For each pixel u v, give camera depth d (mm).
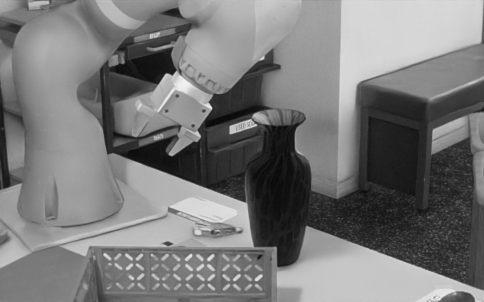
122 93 3946
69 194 2016
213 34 1384
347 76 3908
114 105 3516
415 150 3858
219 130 3905
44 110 1951
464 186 4158
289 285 1799
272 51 4026
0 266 1873
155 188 2254
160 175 2331
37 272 1844
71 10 1975
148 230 2035
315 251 1934
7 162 4085
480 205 1981
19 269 1855
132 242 1979
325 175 4070
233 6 1359
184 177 4290
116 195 2119
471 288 1772
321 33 3879
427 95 3767
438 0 4282
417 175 3863
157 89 1468
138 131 1460
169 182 2289
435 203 3987
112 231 2030
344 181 4048
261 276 1835
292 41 4002
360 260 1893
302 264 1881
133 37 3444
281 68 4088
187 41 1419
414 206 3961
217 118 4352
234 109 3990
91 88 4061
